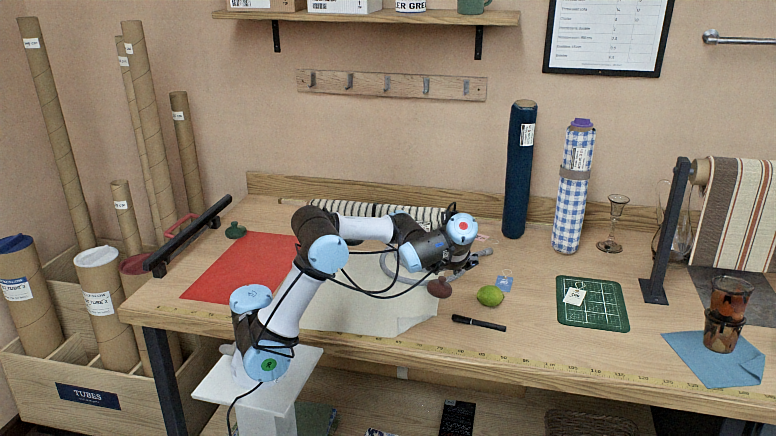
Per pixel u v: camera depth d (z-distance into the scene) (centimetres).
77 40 212.7
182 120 201.1
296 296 108.7
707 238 142.2
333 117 201.7
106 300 193.1
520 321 145.6
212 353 221.2
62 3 207.7
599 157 185.8
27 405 219.4
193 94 210.9
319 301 154.1
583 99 179.3
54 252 236.7
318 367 225.5
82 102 223.9
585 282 161.2
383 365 215.2
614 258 173.9
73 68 218.3
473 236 114.8
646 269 168.1
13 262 197.3
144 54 174.5
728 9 159.9
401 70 188.9
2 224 211.3
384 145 201.7
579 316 146.7
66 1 206.9
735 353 133.8
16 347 217.3
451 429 193.8
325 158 209.3
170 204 195.6
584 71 174.2
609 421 199.4
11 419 223.6
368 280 163.5
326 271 106.8
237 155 217.6
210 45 201.1
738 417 121.2
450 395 211.2
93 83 219.0
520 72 180.3
